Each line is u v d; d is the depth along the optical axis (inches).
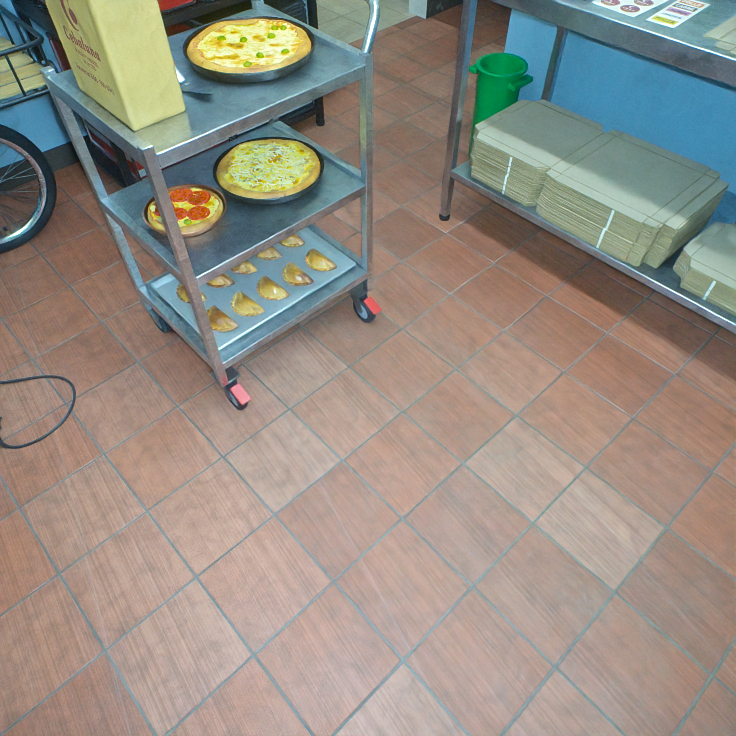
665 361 77.60
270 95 52.26
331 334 81.06
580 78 94.31
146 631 57.05
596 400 73.74
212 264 57.80
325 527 63.46
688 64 56.75
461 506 64.88
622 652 55.61
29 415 72.97
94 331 81.71
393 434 70.79
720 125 83.13
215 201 62.65
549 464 68.10
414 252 91.75
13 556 61.84
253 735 51.64
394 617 57.62
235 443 70.17
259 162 67.03
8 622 57.77
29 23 90.04
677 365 77.16
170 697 53.53
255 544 62.35
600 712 52.66
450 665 54.94
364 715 52.50
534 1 64.52
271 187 63.83
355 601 58.59
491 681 54.11
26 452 69.66
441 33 141.38
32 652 56.06
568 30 89.52
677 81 84.15
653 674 54.46
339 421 72.02
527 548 61.87
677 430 70.89
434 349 79.22
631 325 81.68
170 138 47.89
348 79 55.49
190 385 75.69
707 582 59.64
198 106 51.10
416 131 114.05
